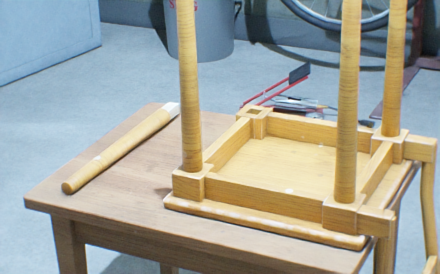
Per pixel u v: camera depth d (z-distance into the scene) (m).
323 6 3.636
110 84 3.452
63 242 1.735
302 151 1.769
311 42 3.721
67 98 3.338
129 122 1.979
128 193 1.681
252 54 3.703
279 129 1.820
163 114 1.934
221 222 1.573
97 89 3.410
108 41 3.919
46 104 3.293
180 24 1.478
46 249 2.383
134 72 3.561
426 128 2.989
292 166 1.711
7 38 3.425
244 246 1.499
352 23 1.341
